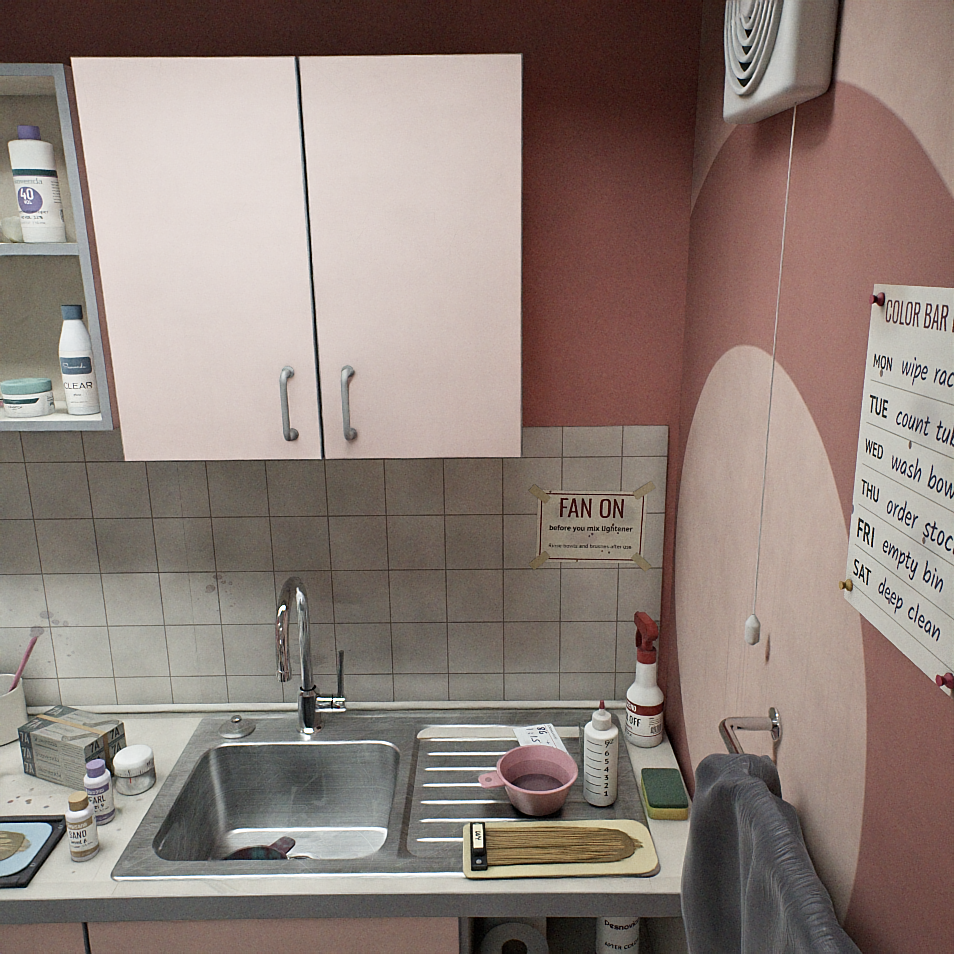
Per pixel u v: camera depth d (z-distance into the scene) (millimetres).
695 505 1433
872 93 776
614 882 1235
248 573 1623
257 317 1278
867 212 784
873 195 773
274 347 1290
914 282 700
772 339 1042
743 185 1156
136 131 1213
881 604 760
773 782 937
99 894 1232
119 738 1495
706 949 1023
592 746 1375
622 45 1388
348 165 1221
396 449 1329
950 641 649
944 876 669
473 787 1453
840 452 845
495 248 1249
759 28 910
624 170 1437
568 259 1475
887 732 756
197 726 1640
